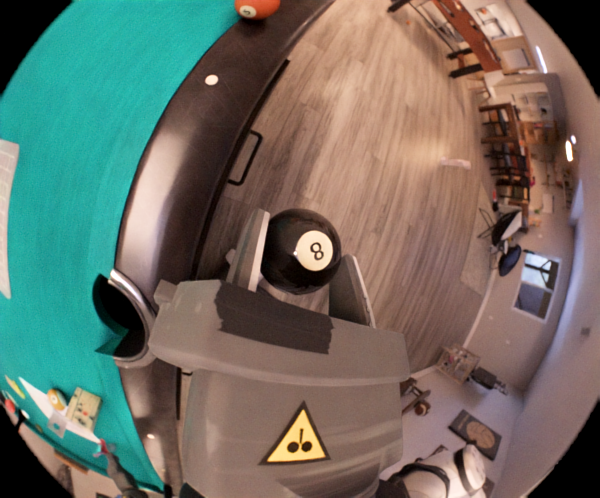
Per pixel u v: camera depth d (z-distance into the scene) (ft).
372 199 3.963
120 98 0.394
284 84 2.754
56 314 0.394
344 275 0.396
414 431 3.486
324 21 2.525
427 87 4.134
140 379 0.535
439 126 4.591
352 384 0.176
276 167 3.085
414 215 4.630
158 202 0.487
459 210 5.794
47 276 0.360
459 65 3.911
